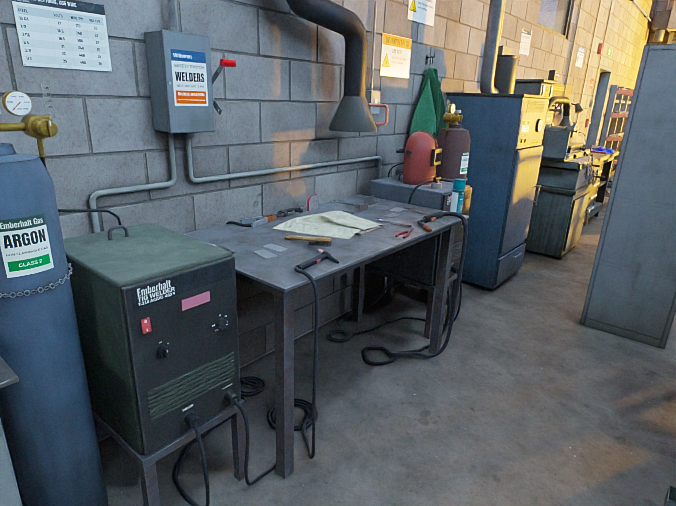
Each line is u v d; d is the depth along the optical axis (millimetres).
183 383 1458
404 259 2887
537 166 3714
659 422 2210
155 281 1295
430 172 2810
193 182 1991
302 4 2012
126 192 1771
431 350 2744
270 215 2261
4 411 1276
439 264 2571
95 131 1652
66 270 1283
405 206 2650
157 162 1864
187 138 1911
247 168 2232
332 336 2894
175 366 1418
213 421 1596
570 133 4353
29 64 1450
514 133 3239
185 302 1391
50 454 1328
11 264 1136
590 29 6328
